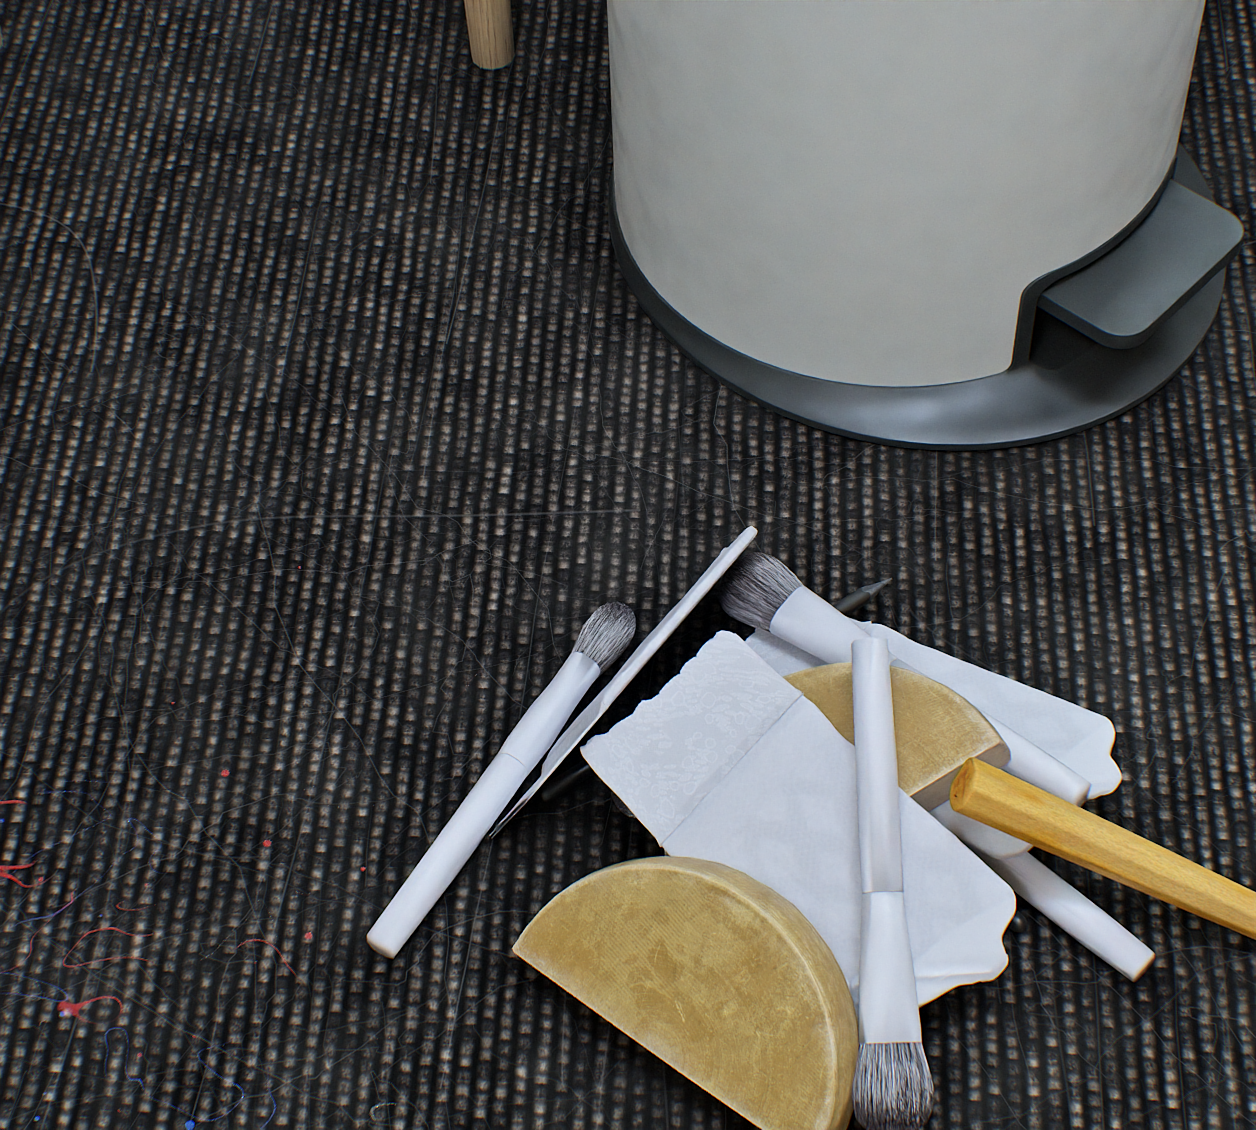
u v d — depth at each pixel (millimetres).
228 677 1026
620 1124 902
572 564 1061
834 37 952
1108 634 1034
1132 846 913
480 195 1200
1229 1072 911
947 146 988
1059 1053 917
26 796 992
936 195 1009
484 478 1091
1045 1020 925
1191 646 1030
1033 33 950
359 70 1257
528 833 978
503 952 946
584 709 1014
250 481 1091
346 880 966
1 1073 917
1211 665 1024
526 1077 914
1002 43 950
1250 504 1076
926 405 1098
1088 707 1012
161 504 1084
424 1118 904
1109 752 952
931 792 923
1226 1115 901
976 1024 925
